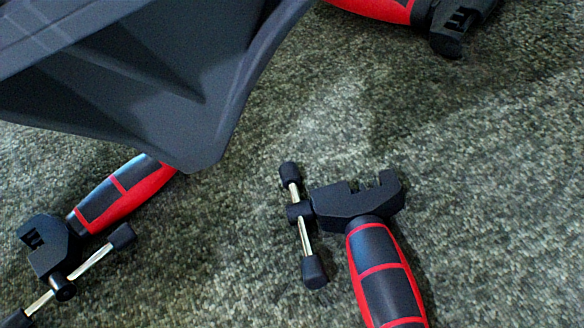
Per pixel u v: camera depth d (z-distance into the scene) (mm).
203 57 133
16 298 326
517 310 257
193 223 332
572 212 282
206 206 338
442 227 293
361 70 385
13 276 337
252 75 133
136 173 339
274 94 389
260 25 123
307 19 437
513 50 365
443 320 262
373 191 300
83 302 314
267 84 398
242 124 377
